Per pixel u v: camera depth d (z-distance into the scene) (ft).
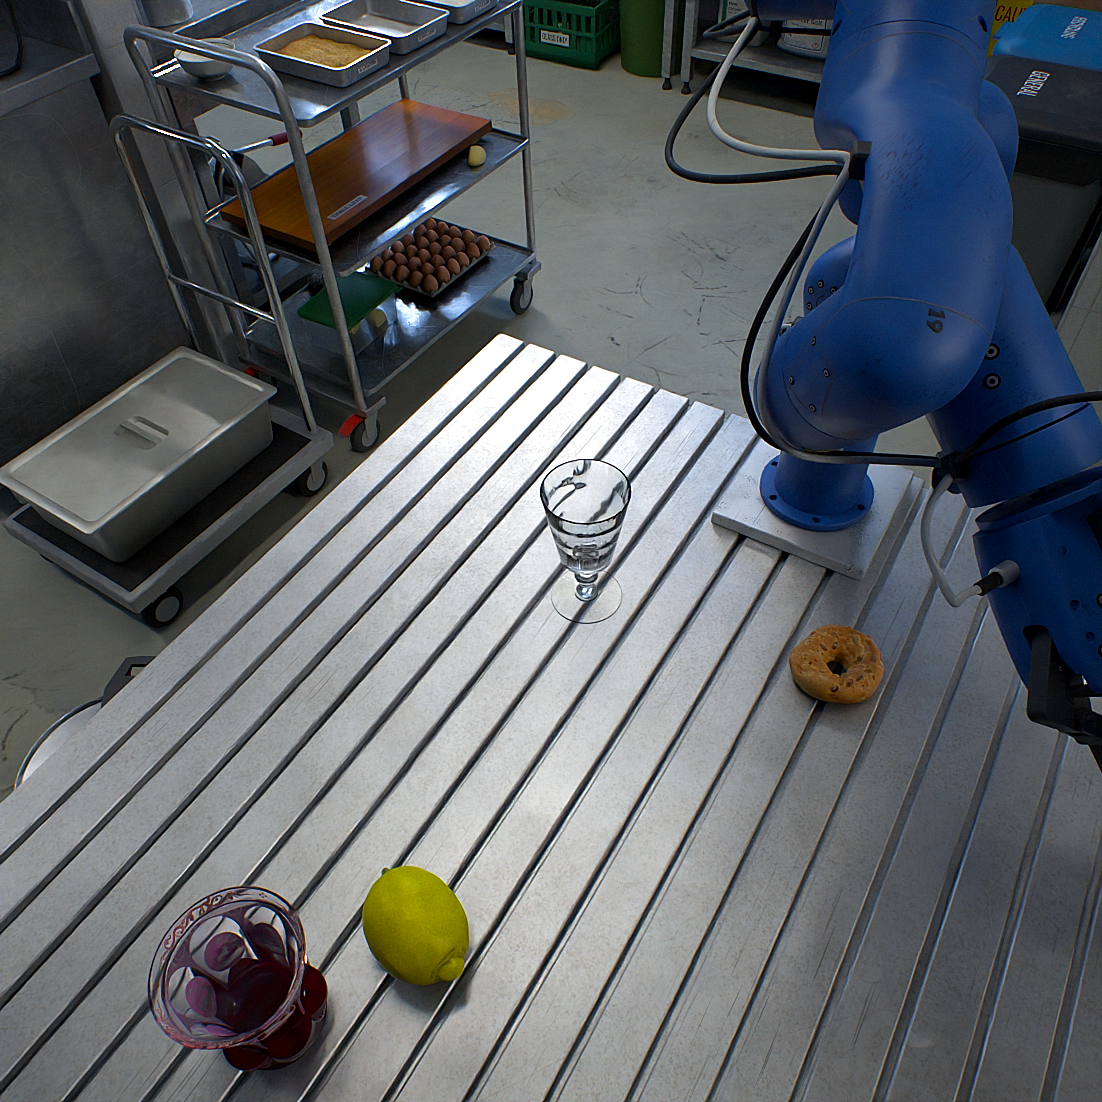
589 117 12.045
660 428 3.745
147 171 6.880
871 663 2.858
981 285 1.342
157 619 6.563
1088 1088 2.161
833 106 1.563
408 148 7.605
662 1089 2.186
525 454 3.669
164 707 2.939
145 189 7.060
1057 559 1.521
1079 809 2.612
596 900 2.486
